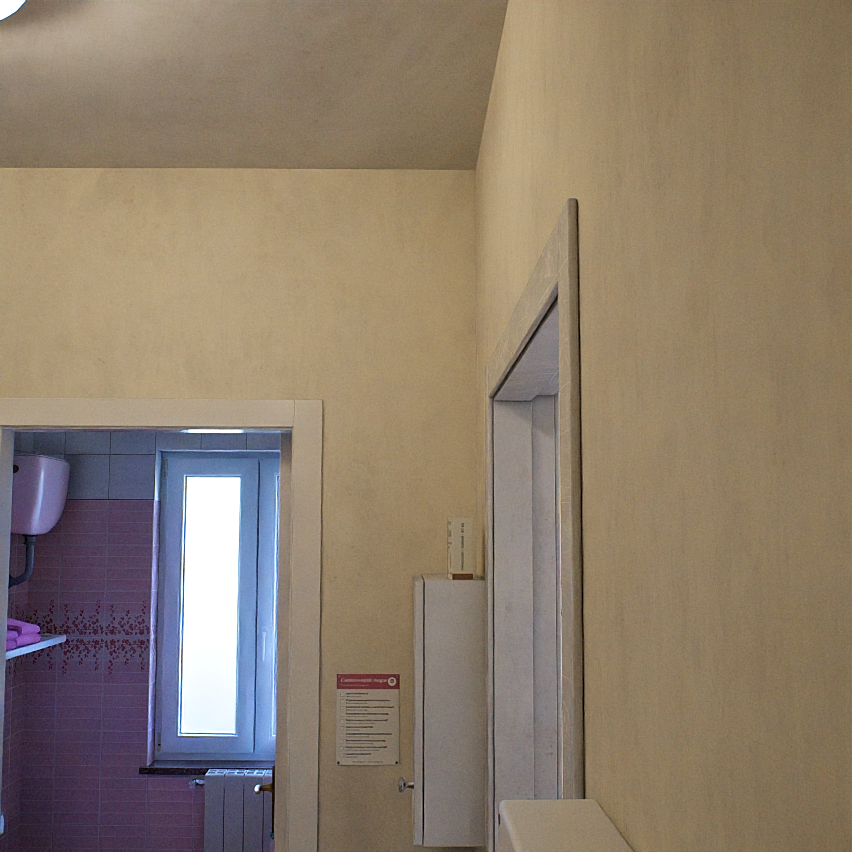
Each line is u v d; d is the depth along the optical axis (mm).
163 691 4493
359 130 2272
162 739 4472
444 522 2429
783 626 457
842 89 396
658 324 689
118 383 2450
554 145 1175
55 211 2491
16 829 4279
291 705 2369
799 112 440
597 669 899
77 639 4412
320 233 2496
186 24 1793
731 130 533
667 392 665
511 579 1941
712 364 567
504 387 1799
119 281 2476
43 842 4321
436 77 2005
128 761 4363
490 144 2071
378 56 1917
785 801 451
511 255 1652
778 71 465
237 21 1784
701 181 588
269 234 2494
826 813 407
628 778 770
